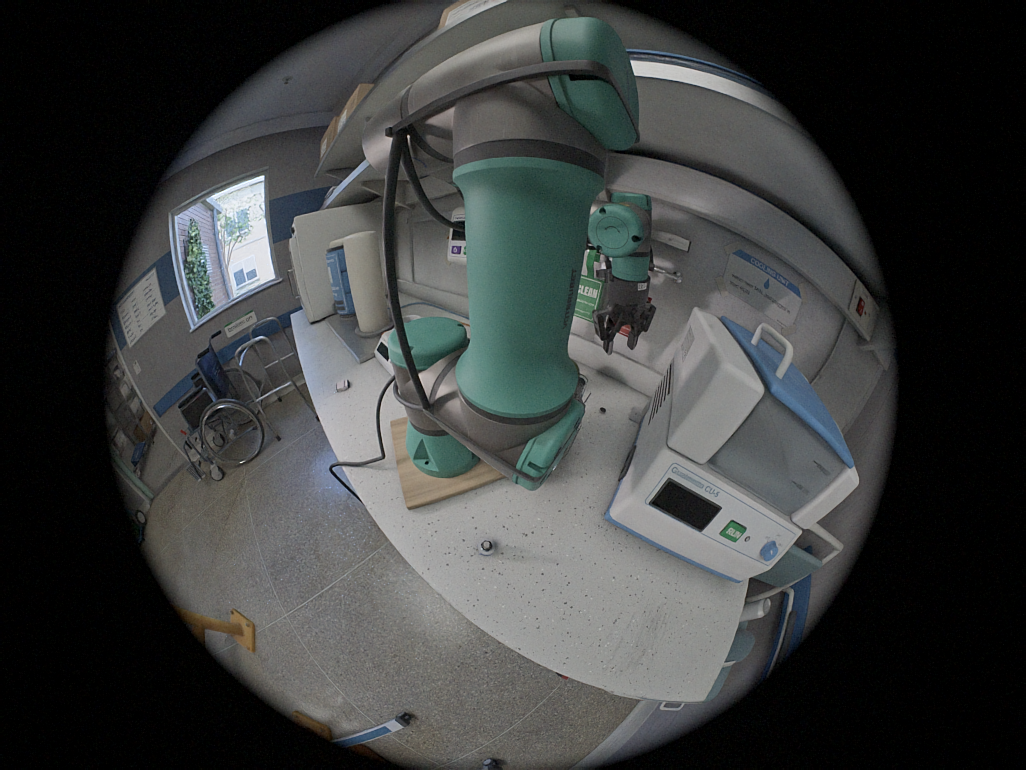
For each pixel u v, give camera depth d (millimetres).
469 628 569
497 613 171
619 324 360
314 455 1156
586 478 330
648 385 492
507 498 302
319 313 758
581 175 56
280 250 1030
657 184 239
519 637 145
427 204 134
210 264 975
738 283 249
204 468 662
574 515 281
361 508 965
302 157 658
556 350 122
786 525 77
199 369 503
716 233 235
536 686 316
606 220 176
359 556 753
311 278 654
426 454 299
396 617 554
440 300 874
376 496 279
